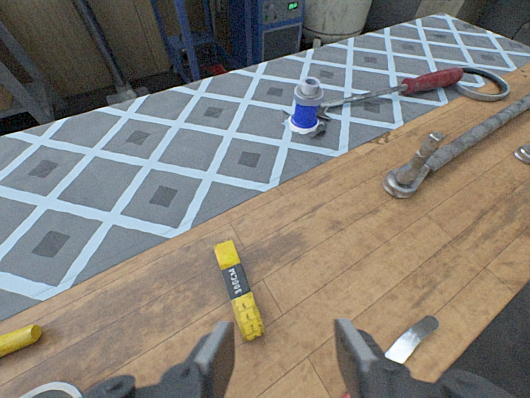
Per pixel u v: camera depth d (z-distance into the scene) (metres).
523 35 1.774
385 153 0.365
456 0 1.620
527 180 0.341
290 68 0.503
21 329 0.207
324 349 0.217
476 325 0.232
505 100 0.457
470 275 0.260
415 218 0.300
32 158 0.339
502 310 1.033
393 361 0.073
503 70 0.522
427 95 0.458
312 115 0.368
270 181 0.326
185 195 0.310
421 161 0.275
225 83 0.463
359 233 0.286
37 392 0.168
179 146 0.361
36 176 0.321
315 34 2.008
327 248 0.274
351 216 0.299
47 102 1.446
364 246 0.276
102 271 0.251
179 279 0.249
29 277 0.246
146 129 0.381
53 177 0.321
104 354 0.211
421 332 0.221
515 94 0.470
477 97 0.451
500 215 0.306
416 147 0.375
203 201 0.305
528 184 0.337
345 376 0.096
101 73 1.822
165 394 0.065
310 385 0.202
